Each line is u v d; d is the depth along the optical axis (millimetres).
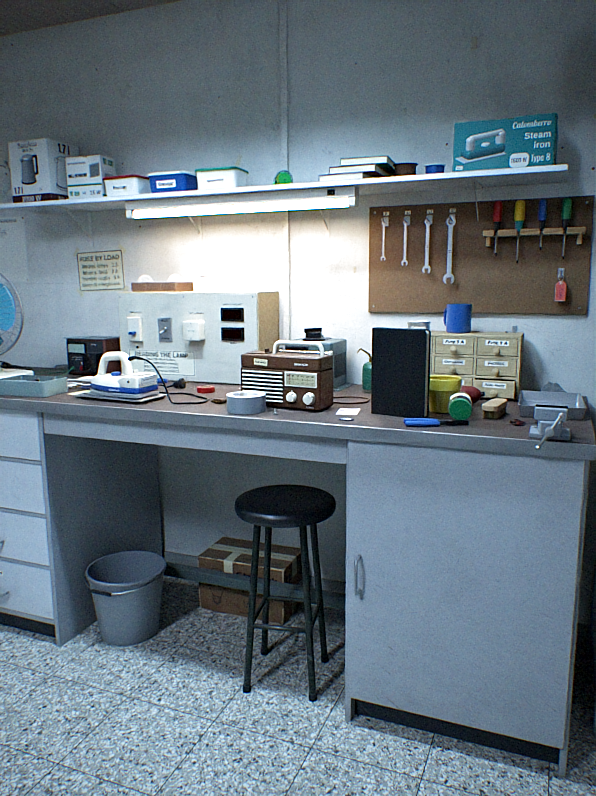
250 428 1772
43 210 2638
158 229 2569
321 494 1987
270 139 2331
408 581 1689
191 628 2359
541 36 1954
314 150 2277
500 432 1572
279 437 1786
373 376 1784
